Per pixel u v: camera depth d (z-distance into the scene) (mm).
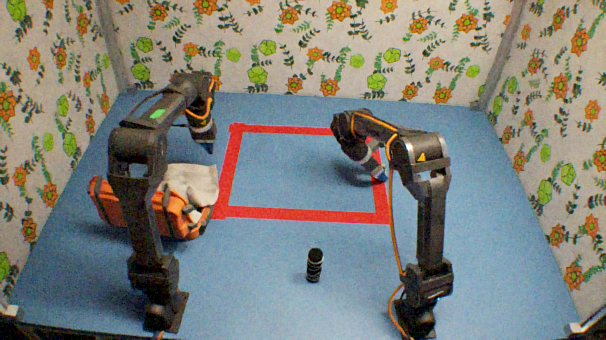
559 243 1007
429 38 1312
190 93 818
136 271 757
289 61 1381
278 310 882
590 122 897
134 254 725
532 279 971
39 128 952
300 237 1028
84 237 978
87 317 829
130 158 633
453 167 1254
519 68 1240
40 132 958
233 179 1157
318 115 1400
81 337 1472
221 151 1239
